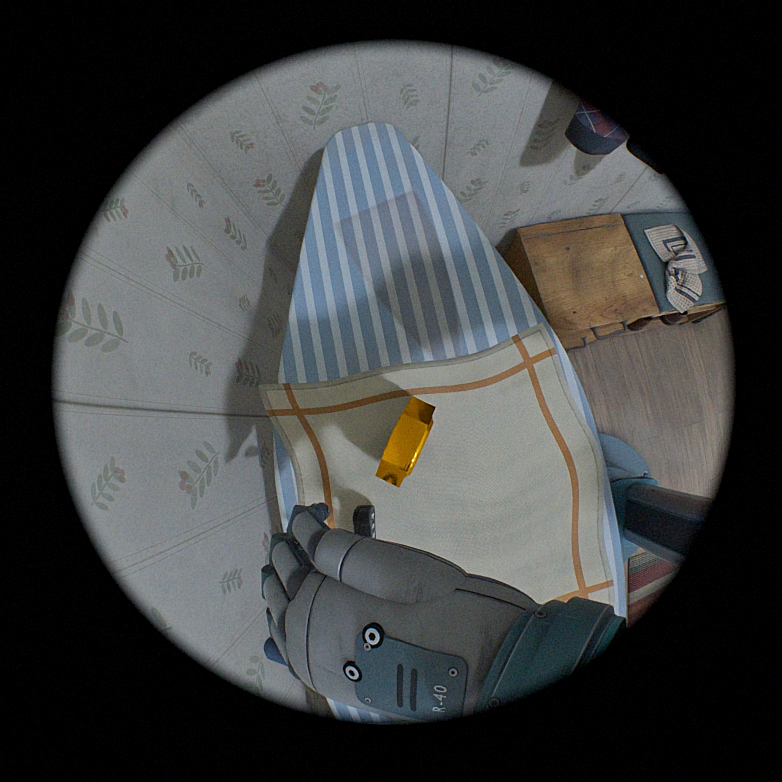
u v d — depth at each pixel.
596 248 0.746
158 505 0.247
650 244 0.731
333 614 0.103
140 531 0.219
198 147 0.388
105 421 0.213
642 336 1.133
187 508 0.282
